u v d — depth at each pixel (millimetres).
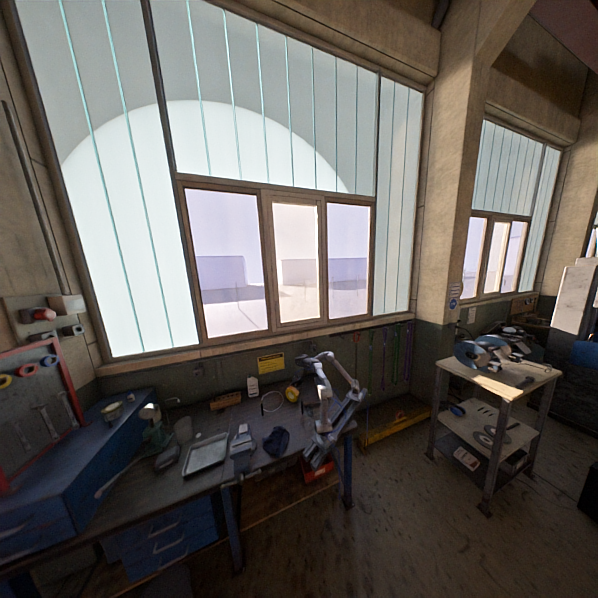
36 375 792
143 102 1146
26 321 854
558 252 3111
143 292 1311
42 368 816
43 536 662
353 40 1444
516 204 2790
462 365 1378
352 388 1310
